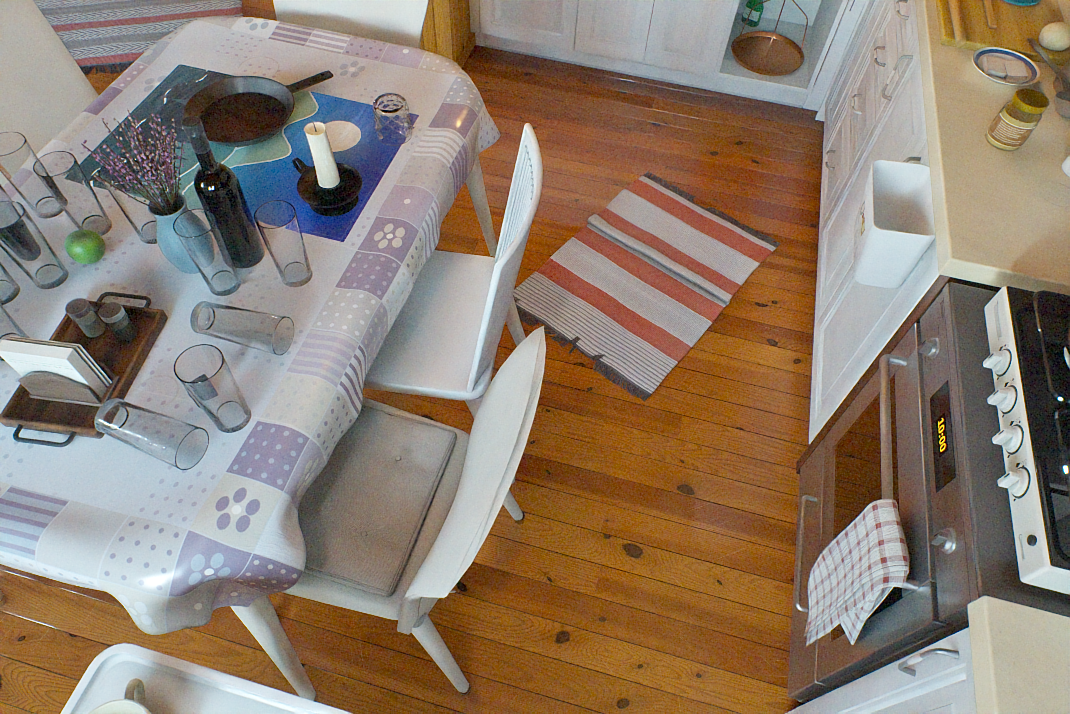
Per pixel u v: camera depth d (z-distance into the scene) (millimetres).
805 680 1522
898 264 1470
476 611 1751
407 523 1356
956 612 1018
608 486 1960
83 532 1057
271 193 1504
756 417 2109
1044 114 1534
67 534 1053
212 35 1822
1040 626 899
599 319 2293
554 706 1635
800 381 2191
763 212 2623
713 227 2560
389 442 1456
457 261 1820
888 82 1921
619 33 2884
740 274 2432
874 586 1152
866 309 1735
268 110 1653
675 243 2504
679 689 1668
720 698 1660
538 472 1975
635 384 2152
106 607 1720
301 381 1228
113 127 1606
